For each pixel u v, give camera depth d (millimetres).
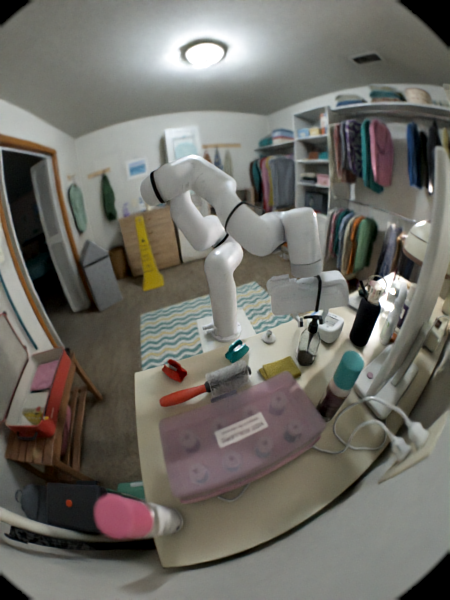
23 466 434
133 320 2054
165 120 2345
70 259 1989
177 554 159
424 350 395
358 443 280
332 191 1798
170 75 1188
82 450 878
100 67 698
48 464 438
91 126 1805
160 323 1962
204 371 525
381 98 690
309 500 220
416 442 107
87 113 1391
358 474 225
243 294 2244
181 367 510
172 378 492
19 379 670
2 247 742
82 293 2234
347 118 1348
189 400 453
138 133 2320
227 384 444
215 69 1176
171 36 593
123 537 87
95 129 1971
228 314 675
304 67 956
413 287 410
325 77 1024
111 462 848
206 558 154
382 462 208
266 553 139
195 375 517
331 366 471
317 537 112
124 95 1343
